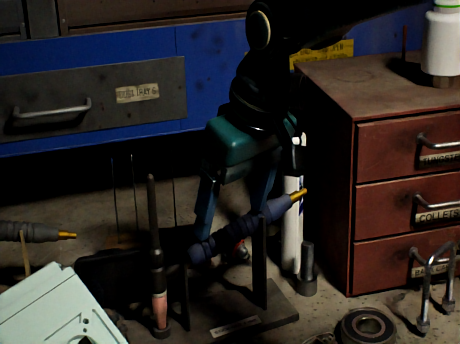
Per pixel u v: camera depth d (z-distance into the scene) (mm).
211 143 681
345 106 830
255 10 630
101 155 1501
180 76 1004
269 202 822
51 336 673
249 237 1038
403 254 871
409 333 811
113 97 986
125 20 980
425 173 850
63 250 1024
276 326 829
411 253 871
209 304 863
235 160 672
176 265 789
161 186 1219
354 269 860
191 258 789
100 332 701
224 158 670
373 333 814
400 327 822
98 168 1509
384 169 823
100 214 1128
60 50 946
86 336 664
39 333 675
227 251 966
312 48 599
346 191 842
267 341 808
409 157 826
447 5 839
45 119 968
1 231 847
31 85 947
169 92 1007
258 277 848
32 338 668
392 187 834
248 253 995
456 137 834
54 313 697
